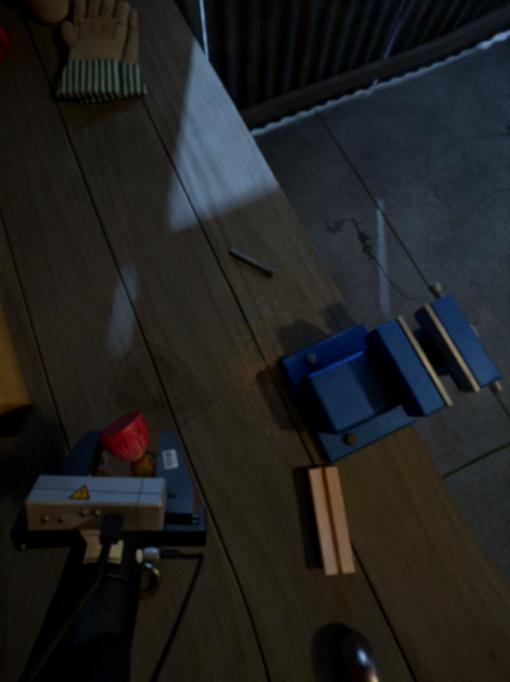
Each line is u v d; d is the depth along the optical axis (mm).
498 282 1530
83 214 655
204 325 591
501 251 1570
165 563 496
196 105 719
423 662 469
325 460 530
